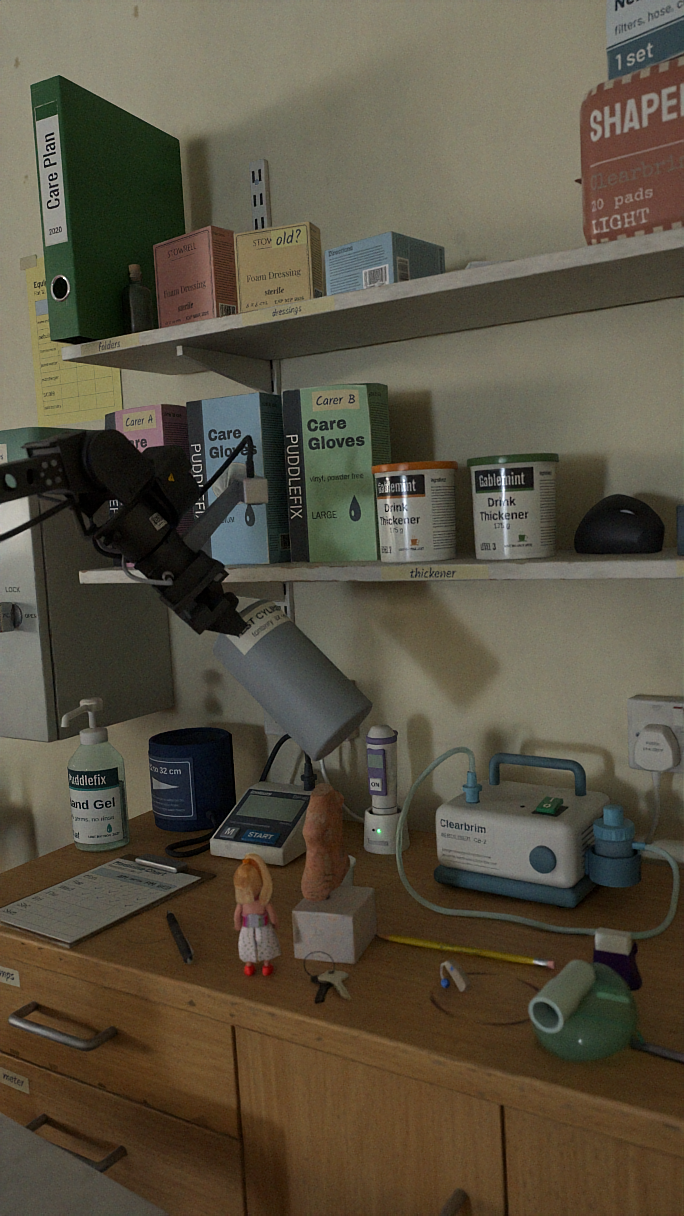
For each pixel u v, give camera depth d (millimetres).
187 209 1445
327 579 1107
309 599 1406
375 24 1254
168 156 1388
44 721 1347
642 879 1115
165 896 1132
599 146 947
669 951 936
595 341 1150
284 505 1252
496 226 1199
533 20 1148
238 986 912
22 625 1349
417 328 1195
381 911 1065
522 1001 857
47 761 1743
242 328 1136
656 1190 714
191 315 1241
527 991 874
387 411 1200
